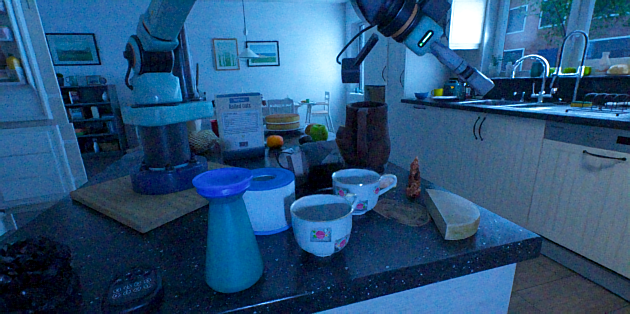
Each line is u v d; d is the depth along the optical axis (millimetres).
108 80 4882
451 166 2455
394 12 285
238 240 336
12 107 2185
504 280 461
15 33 2055
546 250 1814
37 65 2189
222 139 899
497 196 2039
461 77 310
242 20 5184
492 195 2079
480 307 462
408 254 402
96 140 4887
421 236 445
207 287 353
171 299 336
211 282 341
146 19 520
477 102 2481
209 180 340
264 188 447
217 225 331
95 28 4655
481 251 404
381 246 424
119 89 4957
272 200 457
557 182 1643
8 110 2182
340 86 5976
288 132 1367
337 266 383
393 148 3368
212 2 4989
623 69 1756
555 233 1683
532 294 1510
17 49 2111
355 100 5628
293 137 1250
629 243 1361
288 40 5477
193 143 998
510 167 1918
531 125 1753
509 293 472
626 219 1365
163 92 601
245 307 323
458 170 2379
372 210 540
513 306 1438
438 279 392
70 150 2453
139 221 494
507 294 472
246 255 343
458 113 2313
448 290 432
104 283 368
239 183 315
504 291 468
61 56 4626
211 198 316
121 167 894
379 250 414
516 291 1535
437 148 2602
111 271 391
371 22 287
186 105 636
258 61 5423
